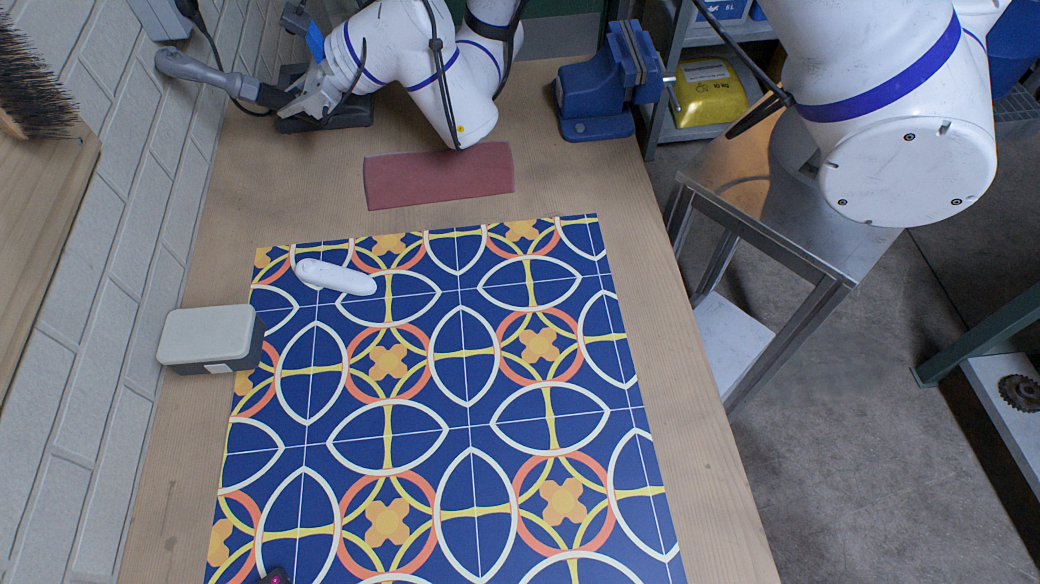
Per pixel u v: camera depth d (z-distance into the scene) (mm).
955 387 1673
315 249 885
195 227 914
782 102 619
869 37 531
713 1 1700
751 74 2264
